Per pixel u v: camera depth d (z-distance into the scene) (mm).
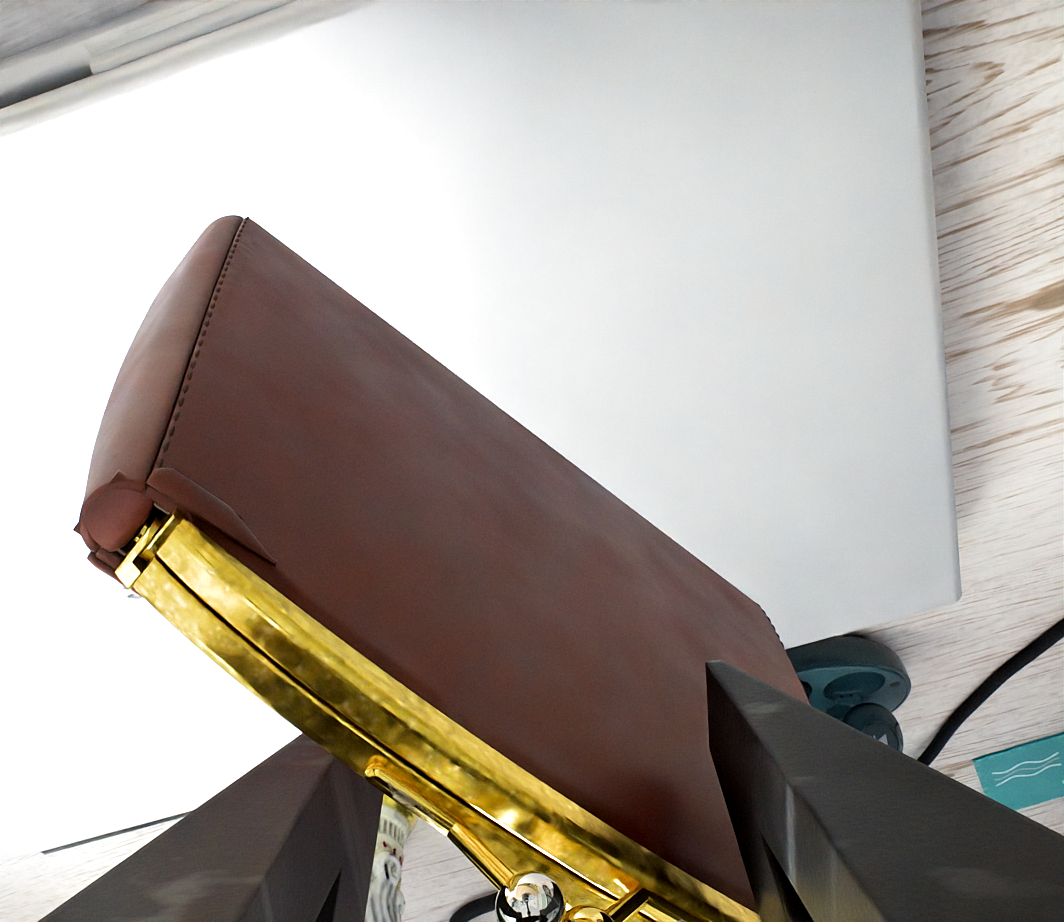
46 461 249
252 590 102
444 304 232
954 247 271
